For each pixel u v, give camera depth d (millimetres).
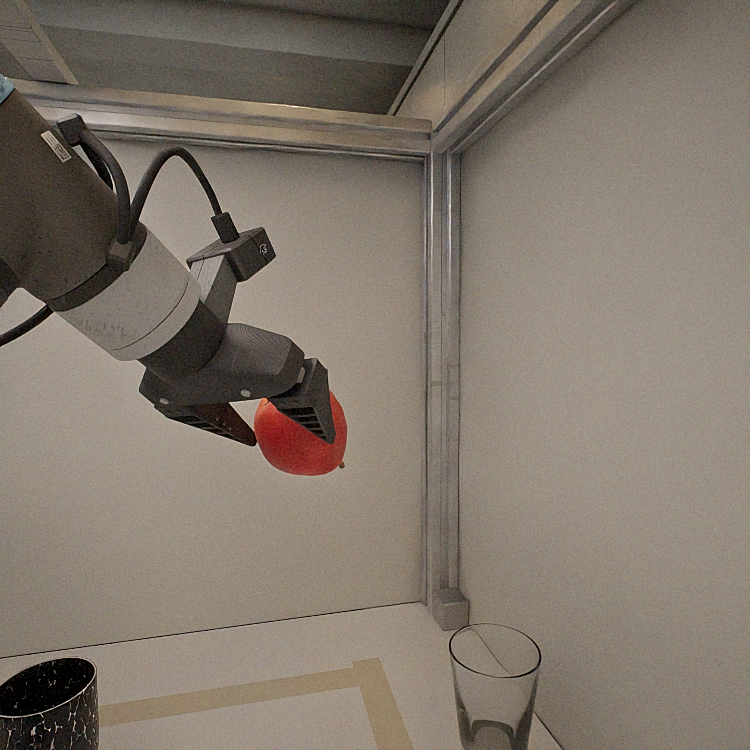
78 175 226
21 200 207
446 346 675
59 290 236
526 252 504
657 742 355
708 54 302
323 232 656
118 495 622
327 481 683
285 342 304
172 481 636
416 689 546
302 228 650
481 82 516
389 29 2177
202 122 576
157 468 631
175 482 637
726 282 294
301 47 2106
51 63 503
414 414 705
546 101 464
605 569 403
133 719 505
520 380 522
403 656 603
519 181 514
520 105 508
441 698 532
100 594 626
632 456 371
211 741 478
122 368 612
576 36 397
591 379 413
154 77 2604
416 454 710
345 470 688
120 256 232
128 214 232
